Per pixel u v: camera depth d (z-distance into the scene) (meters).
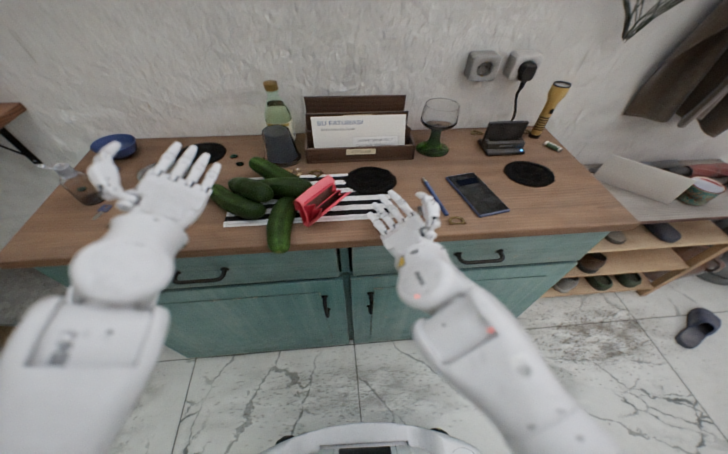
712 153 1.155
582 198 0.731
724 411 1.162
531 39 0.761
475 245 0.709
